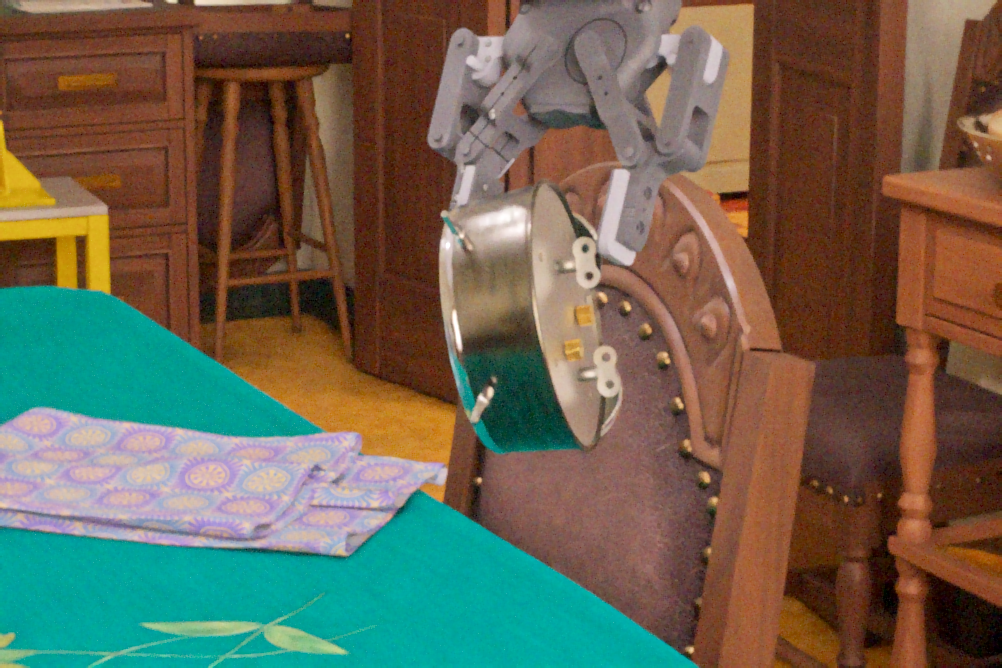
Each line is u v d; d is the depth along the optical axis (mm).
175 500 1737
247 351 5365
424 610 1547
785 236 3796
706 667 1552
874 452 2941
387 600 1565
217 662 1460
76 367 2134
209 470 1776
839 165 3601
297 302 5502
